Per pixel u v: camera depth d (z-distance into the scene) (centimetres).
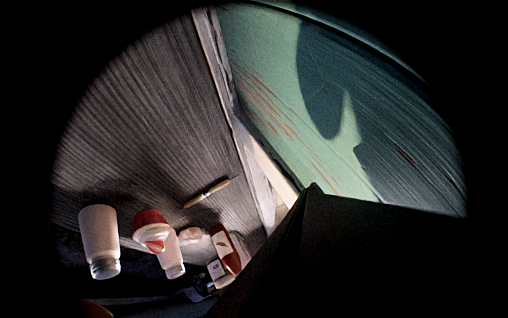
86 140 18.1
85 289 226.3
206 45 16.4
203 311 387.1
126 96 17.1
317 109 9.1
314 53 7.0
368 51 5.1
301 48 7.5
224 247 49.5
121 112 18.1
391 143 6.2
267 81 12.1
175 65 17.2
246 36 10.9
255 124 19.6
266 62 10.8
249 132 20.6
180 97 20.4
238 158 34.6
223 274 73.5
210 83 20.8
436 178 5.2
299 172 15.7
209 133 26.7
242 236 73.7
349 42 5.4
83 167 20.4
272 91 12.3
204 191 37.5
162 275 331.1
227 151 31.6
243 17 9.7
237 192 44.3
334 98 7.6
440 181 5.1
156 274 312.5
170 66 17.1
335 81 7.0
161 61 16.2
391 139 6.2
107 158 21.4
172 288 439.5
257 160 23.5
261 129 18.7
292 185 17.3
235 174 38.1
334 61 6.4
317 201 5.1
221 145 29.8
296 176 17.6
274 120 14.7
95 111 16.4
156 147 24.1
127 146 21.7
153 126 21.5
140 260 241.8
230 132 29.1
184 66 17.8
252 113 18.6
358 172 8.9
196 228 46.3
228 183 39.4
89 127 17.3
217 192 40.1
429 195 5.8
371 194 8.8
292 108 11.2
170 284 403.2
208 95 21.9
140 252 224.8
